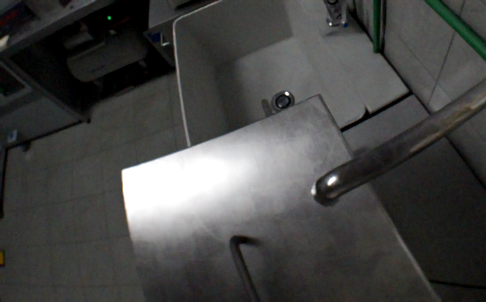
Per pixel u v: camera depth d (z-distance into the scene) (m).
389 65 0.704
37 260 0.807
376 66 0.707
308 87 1.036
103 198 1.217
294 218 0.247
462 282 0.320
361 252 0.212
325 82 0.992
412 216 0.441
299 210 0.253
